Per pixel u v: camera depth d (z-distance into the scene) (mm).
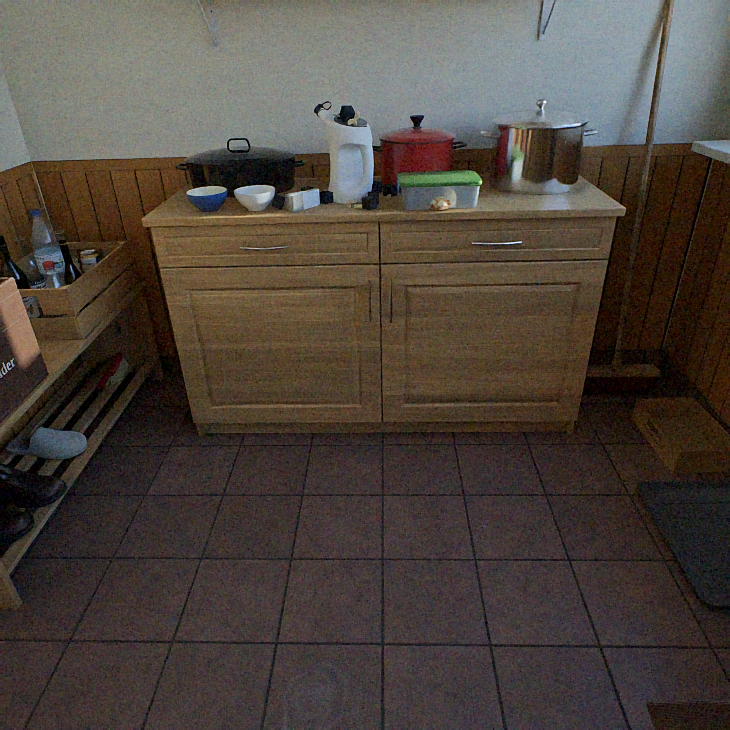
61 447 1787
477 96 1885
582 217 1590
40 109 1950
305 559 1553
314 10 1778
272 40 1823
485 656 1294
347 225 1623
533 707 1193
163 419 2152
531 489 1760
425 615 1390
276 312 1769
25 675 1289
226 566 1539
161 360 2431
